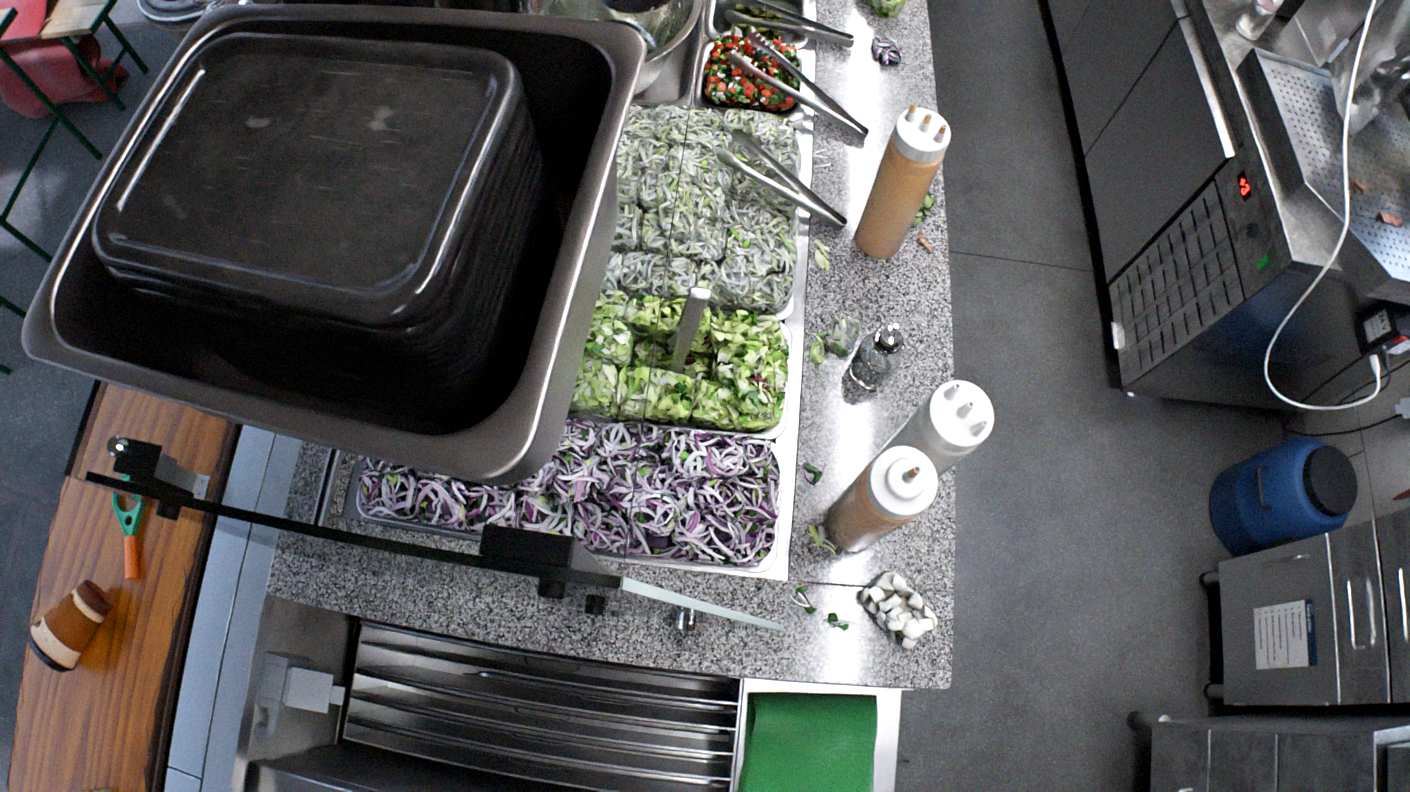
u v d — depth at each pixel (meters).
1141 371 1.720
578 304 0.406
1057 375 1.961
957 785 1.530
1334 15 1.214
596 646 0.788
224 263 0.302
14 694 1.479
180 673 0.753
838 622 0.801
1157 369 1.654
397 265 0.309
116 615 0.782
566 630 0.794
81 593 0.739
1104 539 1.773
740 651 0.790
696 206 0.955
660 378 0.865
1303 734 0.975
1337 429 1.657
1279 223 1.190
